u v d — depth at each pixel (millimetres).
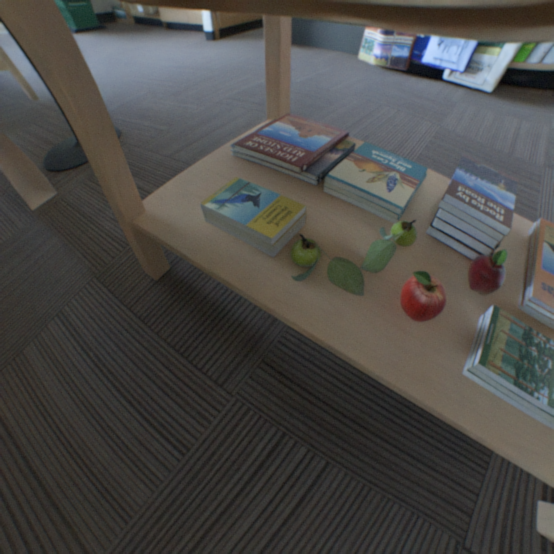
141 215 653
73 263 878
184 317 762
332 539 484
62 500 509
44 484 525
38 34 329
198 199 674
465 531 474
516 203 1039
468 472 535
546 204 1043
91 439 586
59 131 1514
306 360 697
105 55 2579
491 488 513
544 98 1712
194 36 2904
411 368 450
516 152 1288
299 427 615
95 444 580
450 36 130
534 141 1364
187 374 680
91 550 465
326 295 525
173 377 676
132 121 1479
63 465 548
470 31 126
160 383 667
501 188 535
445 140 1308
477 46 1584
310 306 514
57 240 945
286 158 673
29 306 788
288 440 600
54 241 944
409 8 132
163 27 3369
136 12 3439
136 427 609
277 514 516
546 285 481
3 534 481
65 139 1410
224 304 781
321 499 531
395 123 1380
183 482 549
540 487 509
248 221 551
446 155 1217
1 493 516
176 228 623
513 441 372
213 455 583
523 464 358
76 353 704
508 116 1552
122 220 637
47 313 773
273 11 170
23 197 1032
